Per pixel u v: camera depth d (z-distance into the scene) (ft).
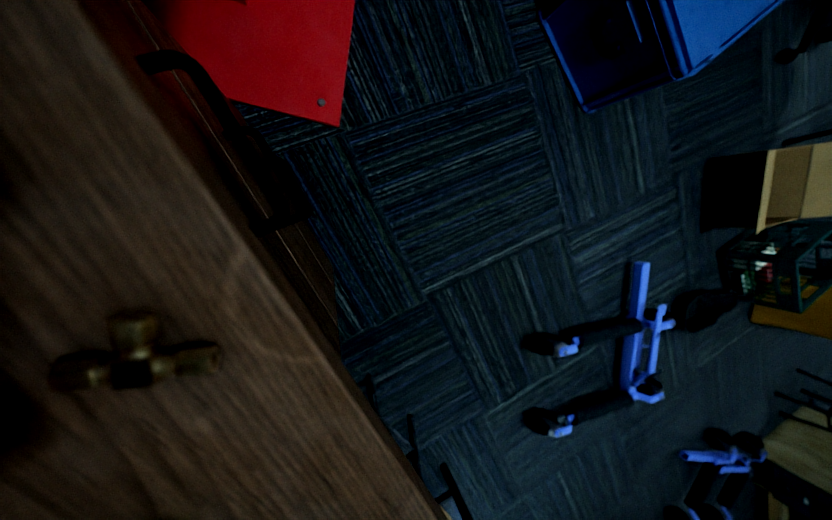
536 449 4.329
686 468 5.941
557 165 3.406
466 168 3.049
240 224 0.449
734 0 2.407
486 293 3.458
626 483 5.325
